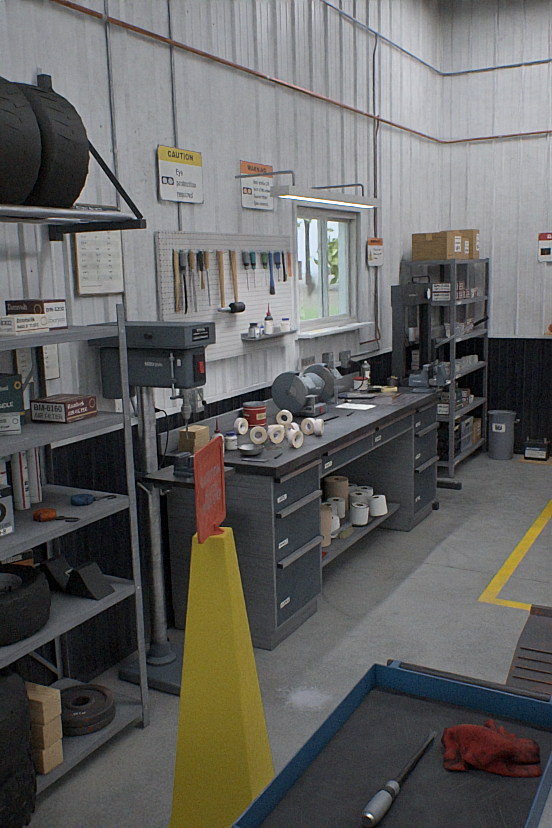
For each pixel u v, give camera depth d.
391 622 4.021
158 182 3.767
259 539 3.674
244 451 3.753
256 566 3.709
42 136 2.535
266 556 3.671
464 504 5.937
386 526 5.433
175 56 3.815
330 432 4.256
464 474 6.774
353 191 5.696
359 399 5.270
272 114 4.644
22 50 3.005
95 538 3.536
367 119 5.818
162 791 2.770
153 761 2.941
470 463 7.136
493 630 3.901
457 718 1.719
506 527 5.398
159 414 3.850
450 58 7.120
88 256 3.352
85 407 2.860
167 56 3.763
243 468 3.636
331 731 1.664
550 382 7.191
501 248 7.200
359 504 4.983
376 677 1.866
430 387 5.471
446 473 6.823
